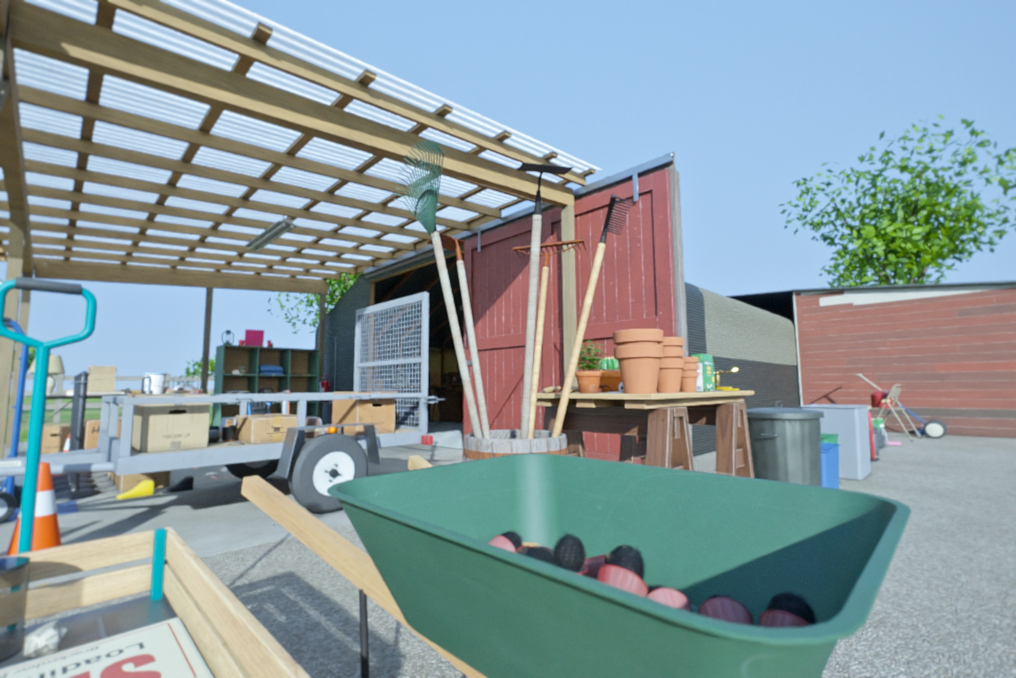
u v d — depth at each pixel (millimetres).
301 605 1672
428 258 6571
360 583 932
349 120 2999
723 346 6016
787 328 8333
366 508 723
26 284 955
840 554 758
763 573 826
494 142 3703
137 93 2918
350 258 7306
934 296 7302
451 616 674
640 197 4165
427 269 8420
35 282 964
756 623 800
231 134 3455
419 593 725
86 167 3732
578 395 1964
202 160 3833
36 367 968
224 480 3995
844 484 3642
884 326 7716
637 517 1026
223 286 7595
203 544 2340
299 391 8277
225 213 4991
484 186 4448
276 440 2936
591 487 1137
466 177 3739
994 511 2836
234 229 5675
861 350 7914
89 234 5110
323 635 1467
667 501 998
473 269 5767
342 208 5182
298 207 5059
